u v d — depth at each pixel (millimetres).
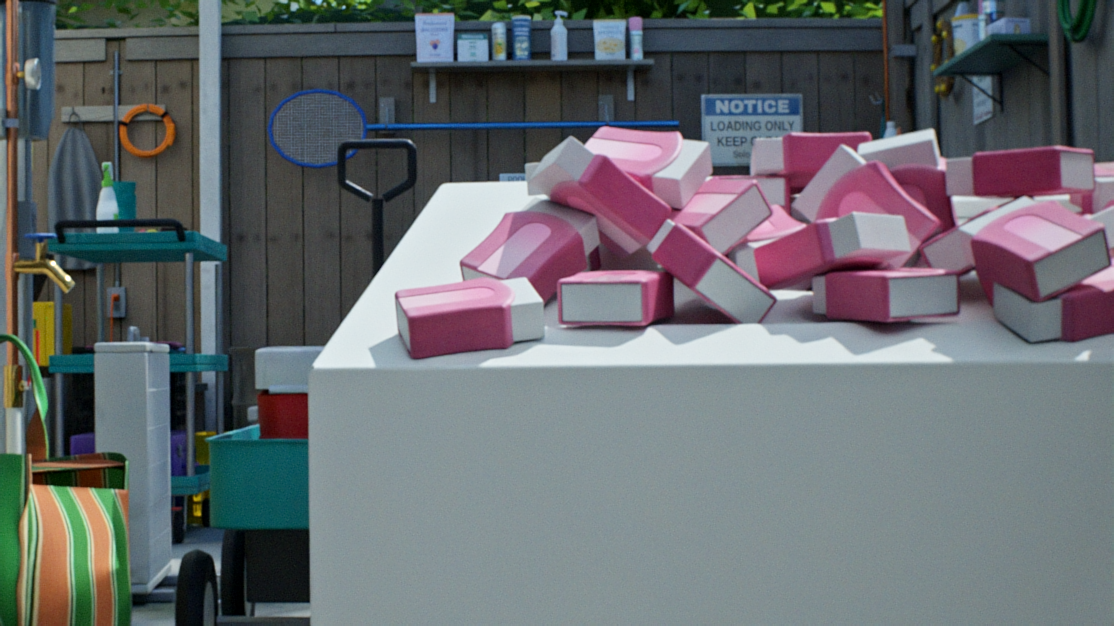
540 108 8569
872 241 671
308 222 8620
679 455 648
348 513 674
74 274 8675
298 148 8625
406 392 670
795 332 665
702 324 700
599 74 8556
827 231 676
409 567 669
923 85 7862
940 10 7474
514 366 661
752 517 643
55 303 6116
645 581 650
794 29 8490
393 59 8606
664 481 649
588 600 655
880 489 633
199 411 8416
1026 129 6340
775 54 8514
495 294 682
